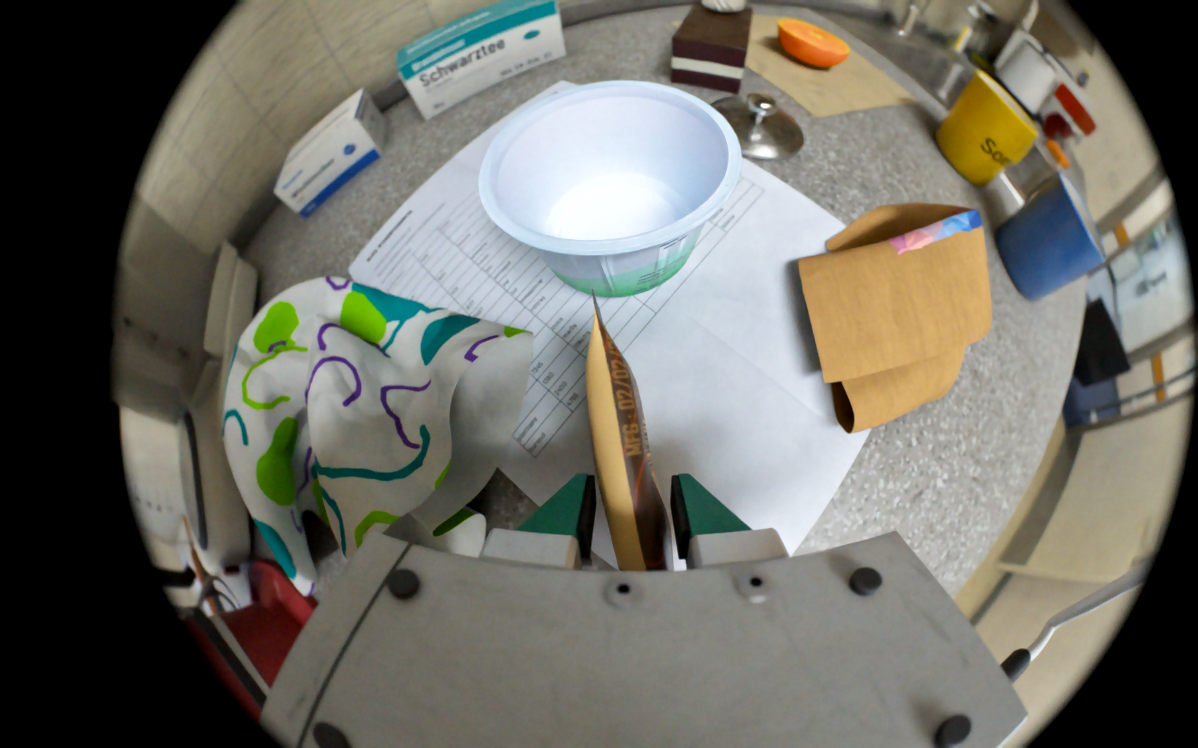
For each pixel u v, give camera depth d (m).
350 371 0.100
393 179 0.181
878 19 0.322
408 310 0.151
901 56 0.322
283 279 0.162
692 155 0.135
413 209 0.171
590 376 0.085
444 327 0.138
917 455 0.134
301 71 0.104
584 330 0.149
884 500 0.129
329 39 0.101
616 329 0.150
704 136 0.121
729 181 0.101
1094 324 0.655
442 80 0.176
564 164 0.147
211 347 0.088
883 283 0.118
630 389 0.086
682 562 0.123
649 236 0.094
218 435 0.087
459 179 0.176
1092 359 0.772
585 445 0.136
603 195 0.167
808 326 0.151
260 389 0.078
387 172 0.184
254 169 0.135
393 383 0.122
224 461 0.088
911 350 0.113
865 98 0.211
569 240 0.094
